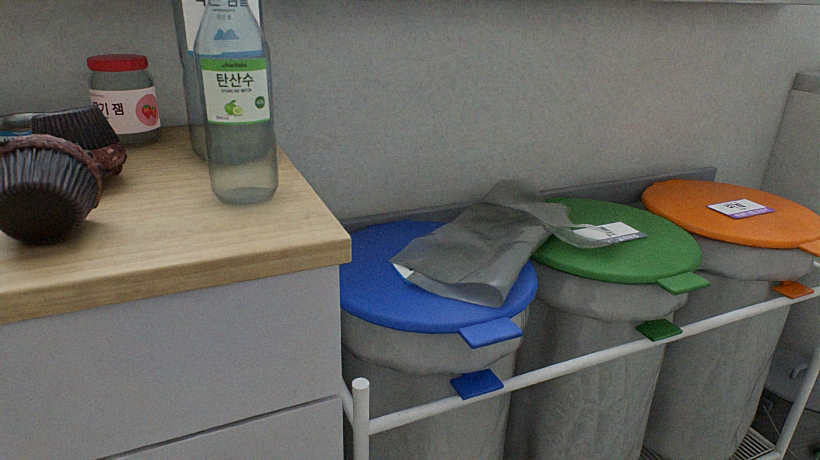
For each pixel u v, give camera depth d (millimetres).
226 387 472
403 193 963
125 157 540
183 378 451
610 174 1158
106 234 439
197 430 477
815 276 1308
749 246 886
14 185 380
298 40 790
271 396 496
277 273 433
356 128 879
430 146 949
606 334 812
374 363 678
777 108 1306
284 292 460
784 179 1343
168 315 425
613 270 766
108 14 683
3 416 402
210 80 448
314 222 473
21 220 395
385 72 863
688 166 1253
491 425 755
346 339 700
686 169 1254
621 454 917
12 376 393
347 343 699
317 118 846
